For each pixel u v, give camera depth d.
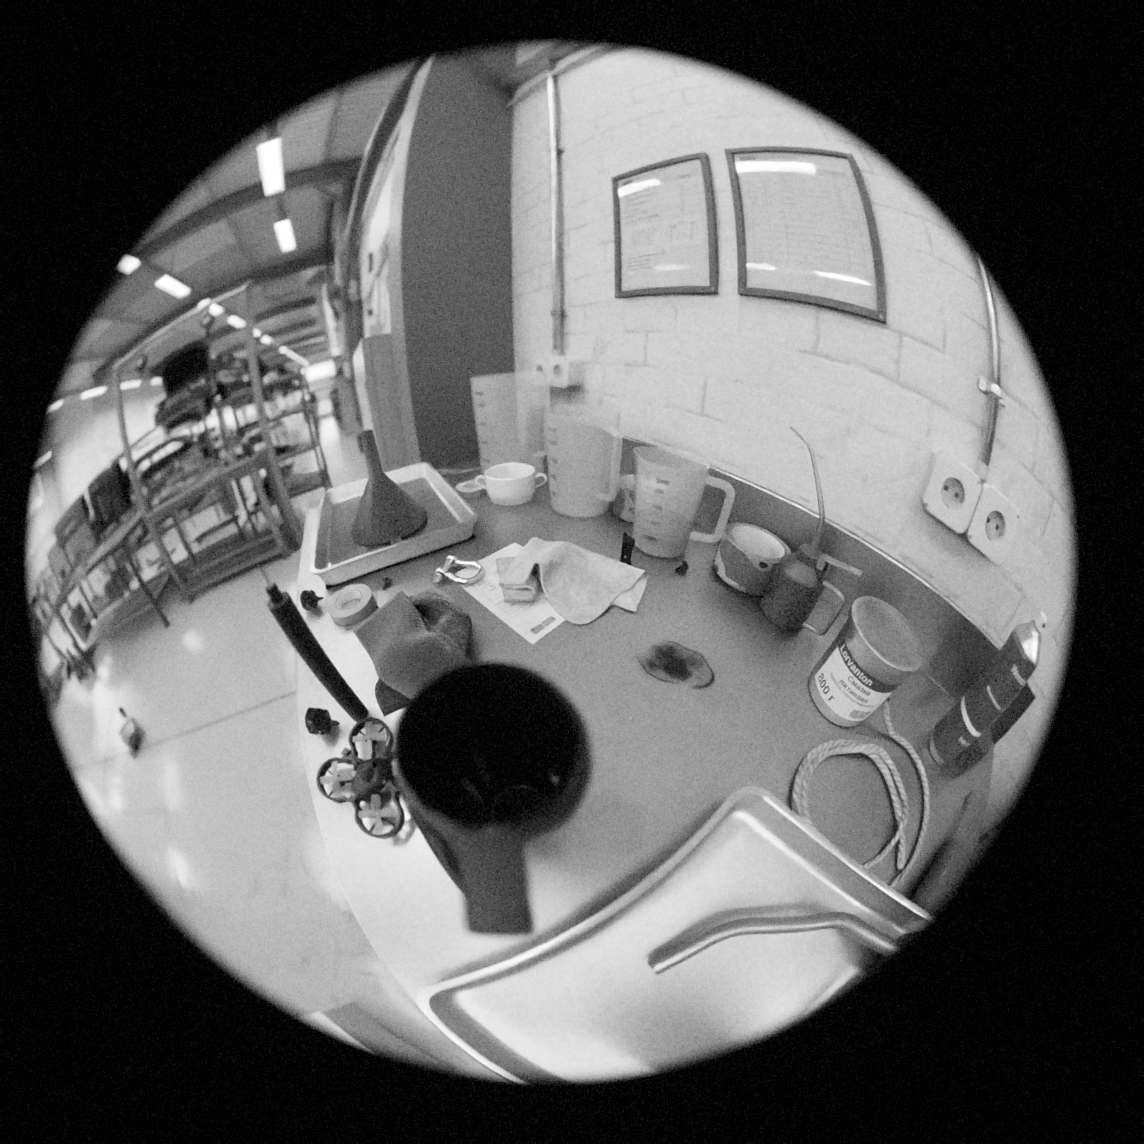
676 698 0.294
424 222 0.508
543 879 0.161
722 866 0.150
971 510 0.140
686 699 0.292
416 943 0.100
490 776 0.198
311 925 0.321
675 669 0.323
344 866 0.143
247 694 1.047
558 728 0.147
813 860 0.122
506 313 0.814
